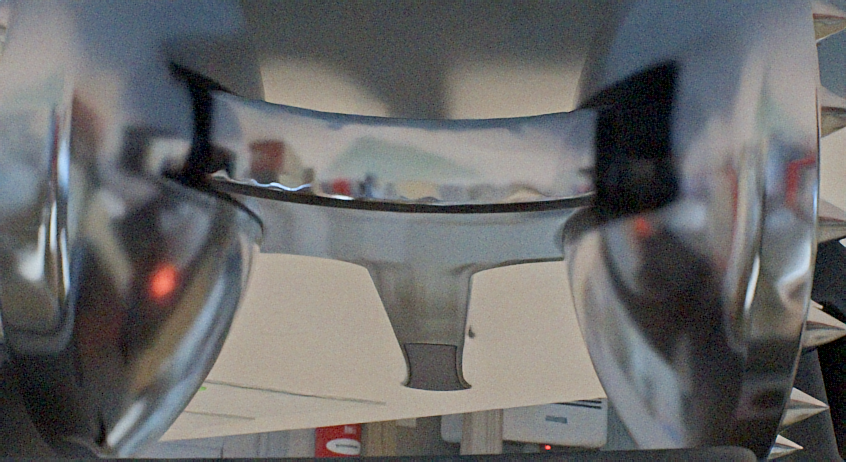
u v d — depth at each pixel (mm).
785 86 77
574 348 341
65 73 79
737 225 77
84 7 80
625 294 87
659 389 87
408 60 142
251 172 91
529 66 142
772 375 80
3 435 97
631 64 87
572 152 90
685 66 82
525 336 325
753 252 77
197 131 88
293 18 132
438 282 133
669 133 82
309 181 94
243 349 375
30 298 80
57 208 78
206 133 89
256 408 539
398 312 165
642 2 89
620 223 86
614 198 87
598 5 124
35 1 80
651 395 88
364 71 146
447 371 263
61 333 81
